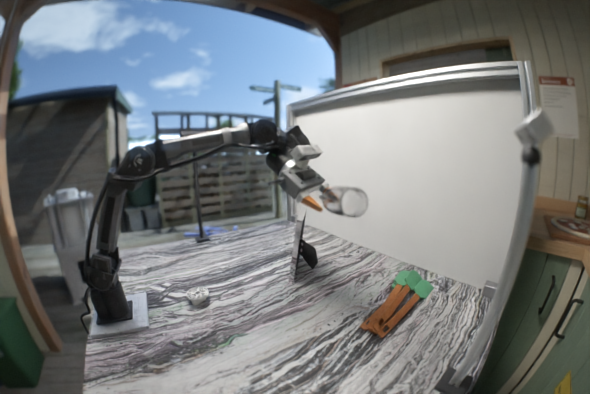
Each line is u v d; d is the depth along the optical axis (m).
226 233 1.044
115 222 0.380
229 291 0.583
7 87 0.429
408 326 0.419
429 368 0.292
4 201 0.493
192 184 3.254
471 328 0.362
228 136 0.457
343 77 1.634
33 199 1.764
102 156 2.392
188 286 0.589
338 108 0.915
